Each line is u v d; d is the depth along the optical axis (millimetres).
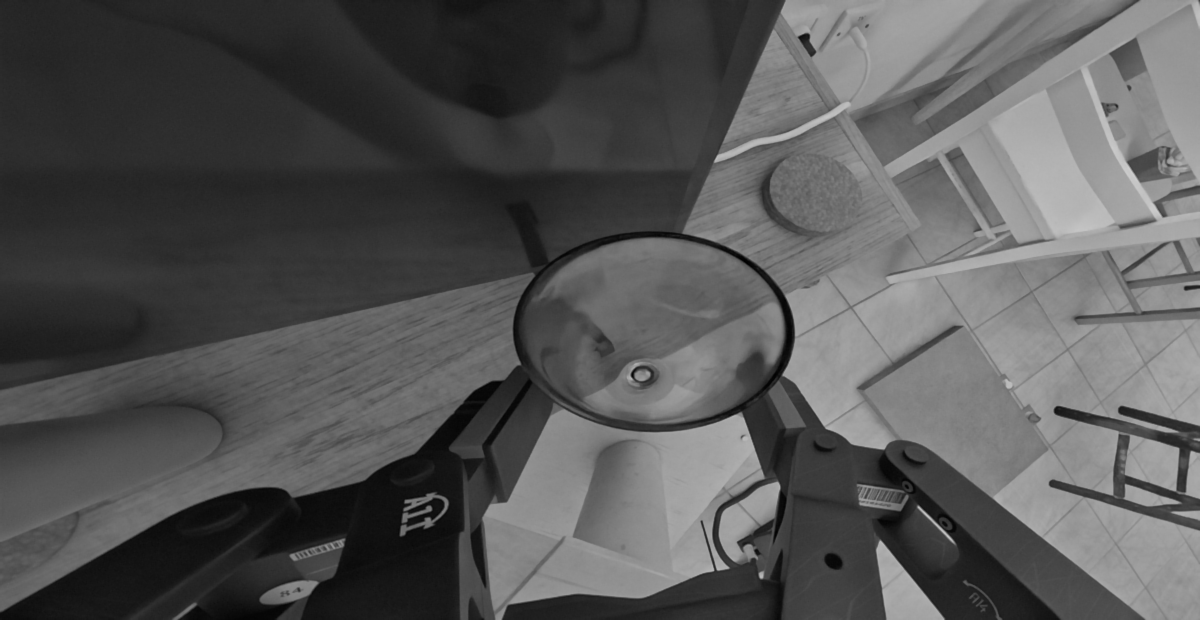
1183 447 1026
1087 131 518
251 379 226
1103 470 1399
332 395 238
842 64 675
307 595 53
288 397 232
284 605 52
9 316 98
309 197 82
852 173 341
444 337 257
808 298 1024
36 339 118
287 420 231
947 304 1174
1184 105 420
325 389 237
